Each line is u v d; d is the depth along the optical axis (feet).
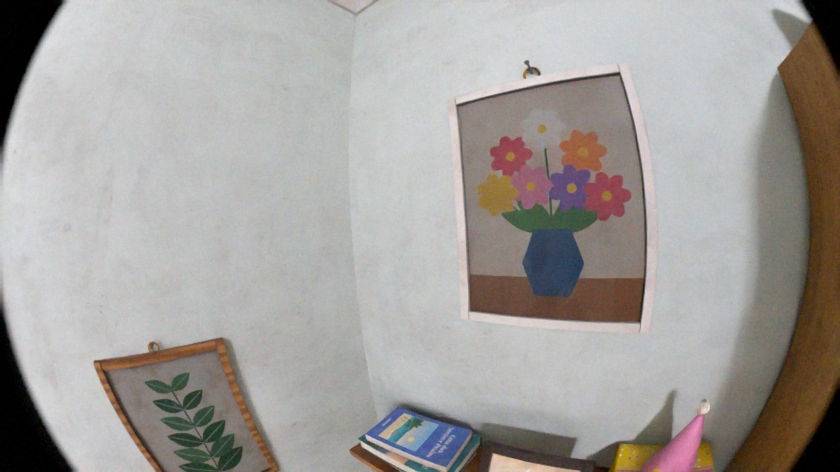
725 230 0.767
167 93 0.926
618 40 0.977
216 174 1.298
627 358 1.076
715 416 0.643
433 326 1.800
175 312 1.024
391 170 1.941
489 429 1.566
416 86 1.773
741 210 0.697
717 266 0.796
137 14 0.489
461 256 1.587
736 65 0.549
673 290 0.949
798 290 0.385
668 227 0.967
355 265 2.238
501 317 1.455
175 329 1.002
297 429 1.554
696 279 0.872
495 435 1.537
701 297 0.848
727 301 0.744
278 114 1.645
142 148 0.854
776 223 0.537
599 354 1.172
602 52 1.049
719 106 0.702
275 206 1.664
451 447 1.351
